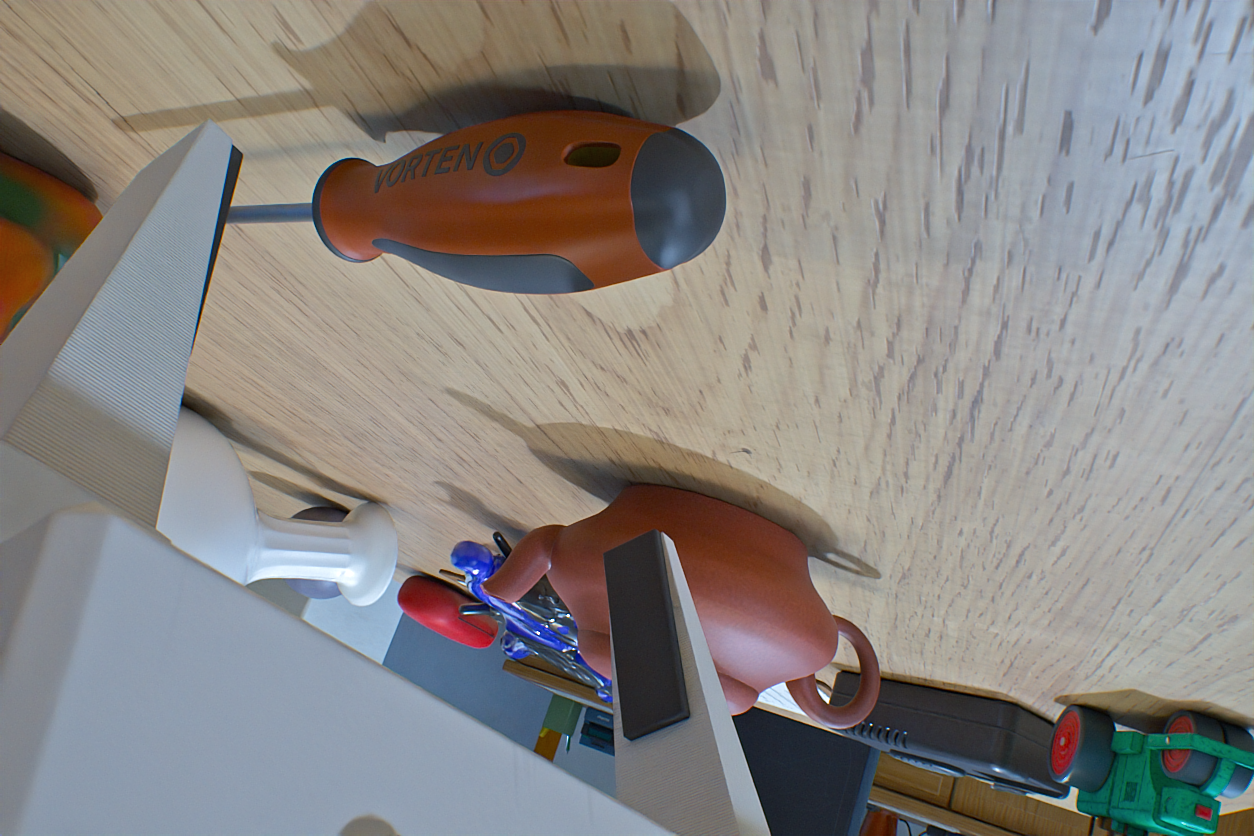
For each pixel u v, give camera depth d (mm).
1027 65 120
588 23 139
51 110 230
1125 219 139
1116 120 123
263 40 172
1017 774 506
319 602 1055
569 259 147
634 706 149
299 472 608
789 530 350
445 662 4502
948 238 158
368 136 191
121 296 83
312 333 325
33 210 248
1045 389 193
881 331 193
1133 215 138
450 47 156
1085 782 446
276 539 556
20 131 248
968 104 129
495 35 149
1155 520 233
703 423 277
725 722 148
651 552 164
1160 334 162
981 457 233
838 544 345
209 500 479
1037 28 114
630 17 135
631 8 134
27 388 72
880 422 235
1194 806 386
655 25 135
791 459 280
